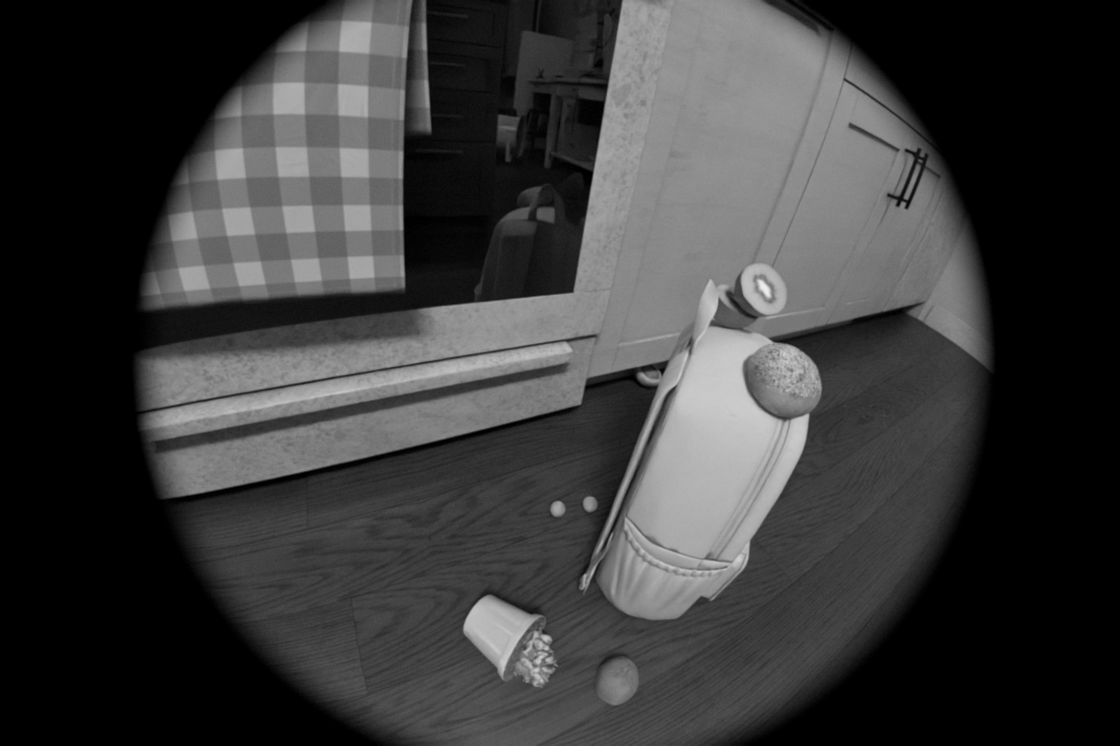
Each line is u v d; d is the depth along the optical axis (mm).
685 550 393
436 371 519
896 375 1163
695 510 369
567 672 432
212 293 291
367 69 254
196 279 277
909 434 910
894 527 660
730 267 766
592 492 660
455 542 553
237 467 484
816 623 504
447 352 528
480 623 418
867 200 863
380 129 285
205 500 520
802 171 682
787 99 573
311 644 404
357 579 484
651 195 565
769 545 612
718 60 483
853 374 1123
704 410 349
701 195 618
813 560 593
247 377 414
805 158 664
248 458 485
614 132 446
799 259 869
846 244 935
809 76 562
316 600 449
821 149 669
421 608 469
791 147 643
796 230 783
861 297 1184
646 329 761
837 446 839
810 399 322
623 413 838
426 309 475
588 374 750
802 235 804
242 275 296
